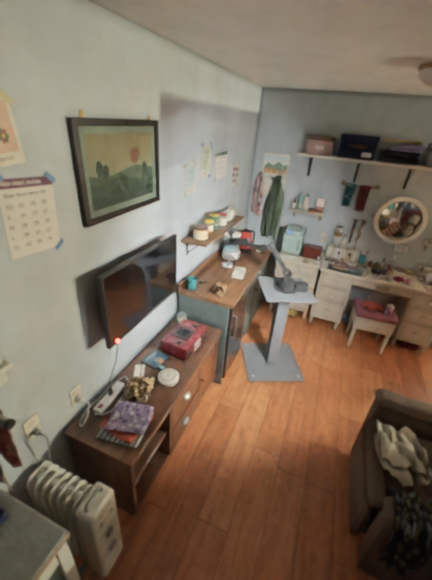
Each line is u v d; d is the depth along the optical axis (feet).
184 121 6.395
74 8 3.539
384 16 3.352
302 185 11.461
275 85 9.843
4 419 2.336
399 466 5.292
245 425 7.799
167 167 6.215
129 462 4.738
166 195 6.444
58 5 3.359
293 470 6.872
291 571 5.306
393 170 10.182
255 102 10.348
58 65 3.527
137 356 6.826
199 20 4.046
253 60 6.282
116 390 5.813
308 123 10.535
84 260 4.672
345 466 7.049
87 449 5.110
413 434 5.961
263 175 11.831
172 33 4.792
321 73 7.050
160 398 5.857
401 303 11.049
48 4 3.257
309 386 9.153
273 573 5.263
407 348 11.119
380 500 4.994
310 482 6.668
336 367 9.984
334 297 11.124
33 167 3.545
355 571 5.375
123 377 6.233
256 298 11.259
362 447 6.132
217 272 9.135
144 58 4.821
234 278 8.873
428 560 4.376
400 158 9.237
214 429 7.628
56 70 3.519
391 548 4.306
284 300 8.044
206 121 7.327
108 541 4.604
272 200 11.713
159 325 7.642
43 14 3.235
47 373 4.528
